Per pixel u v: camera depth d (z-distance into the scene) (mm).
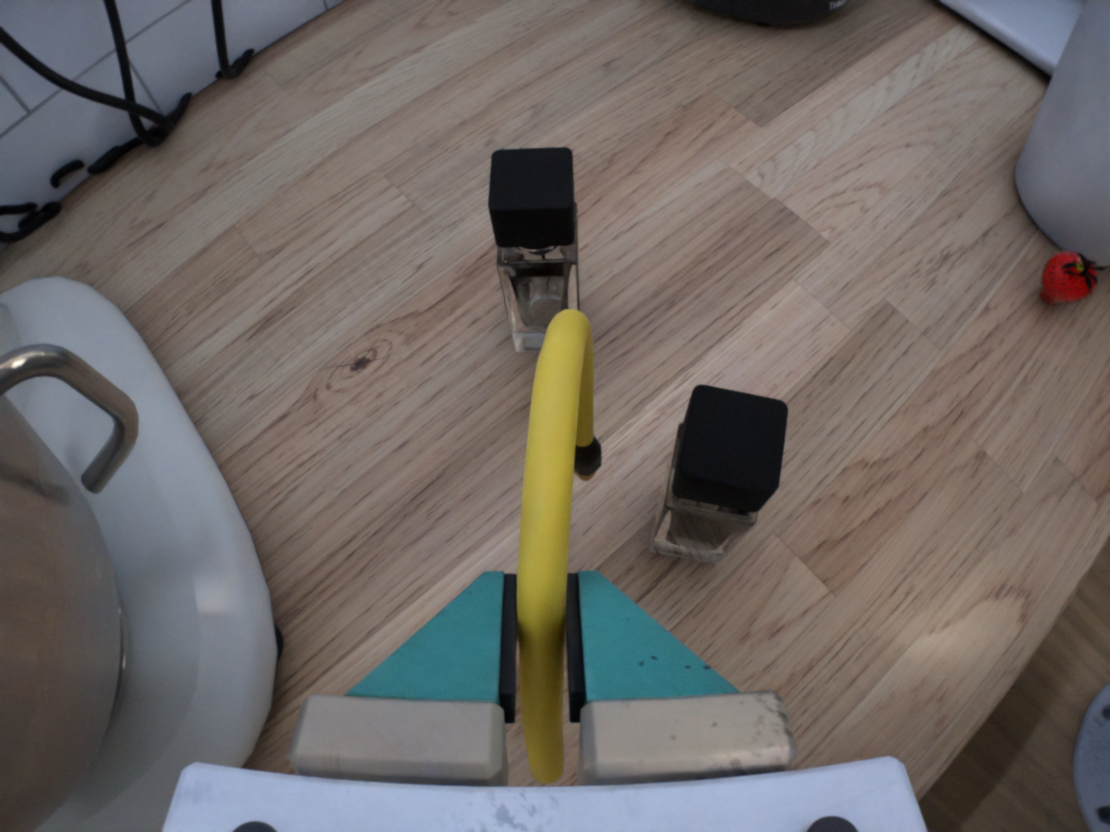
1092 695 420
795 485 322
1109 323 342
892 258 365
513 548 320
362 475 337
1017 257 362
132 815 249
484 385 351
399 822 65
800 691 287
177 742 259
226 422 353
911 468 320
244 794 67
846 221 376
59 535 191
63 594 184
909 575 301
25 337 343
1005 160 391
